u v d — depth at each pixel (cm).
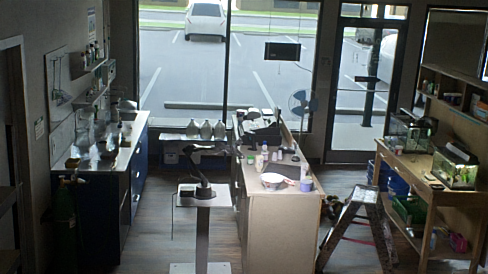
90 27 542.2
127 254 459.3
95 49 518.1
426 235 439.9
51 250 424.5
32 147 367.7
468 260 485.1
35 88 370.3
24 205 366.5
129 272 431.7
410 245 506.3
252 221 395.6
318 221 400.9
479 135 460.5
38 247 389.7
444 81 502.0
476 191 429.6
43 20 384.3
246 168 439.6
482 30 692.0
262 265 407.8
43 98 389.5
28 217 369.4
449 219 510.6
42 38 383.0
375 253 486.7
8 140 218.3
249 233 398.6
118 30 644.6
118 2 634.8
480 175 457.2
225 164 675.2
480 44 697.4
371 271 455.2
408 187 552.1
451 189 427.8
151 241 484.2
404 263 472.1
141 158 560.0
